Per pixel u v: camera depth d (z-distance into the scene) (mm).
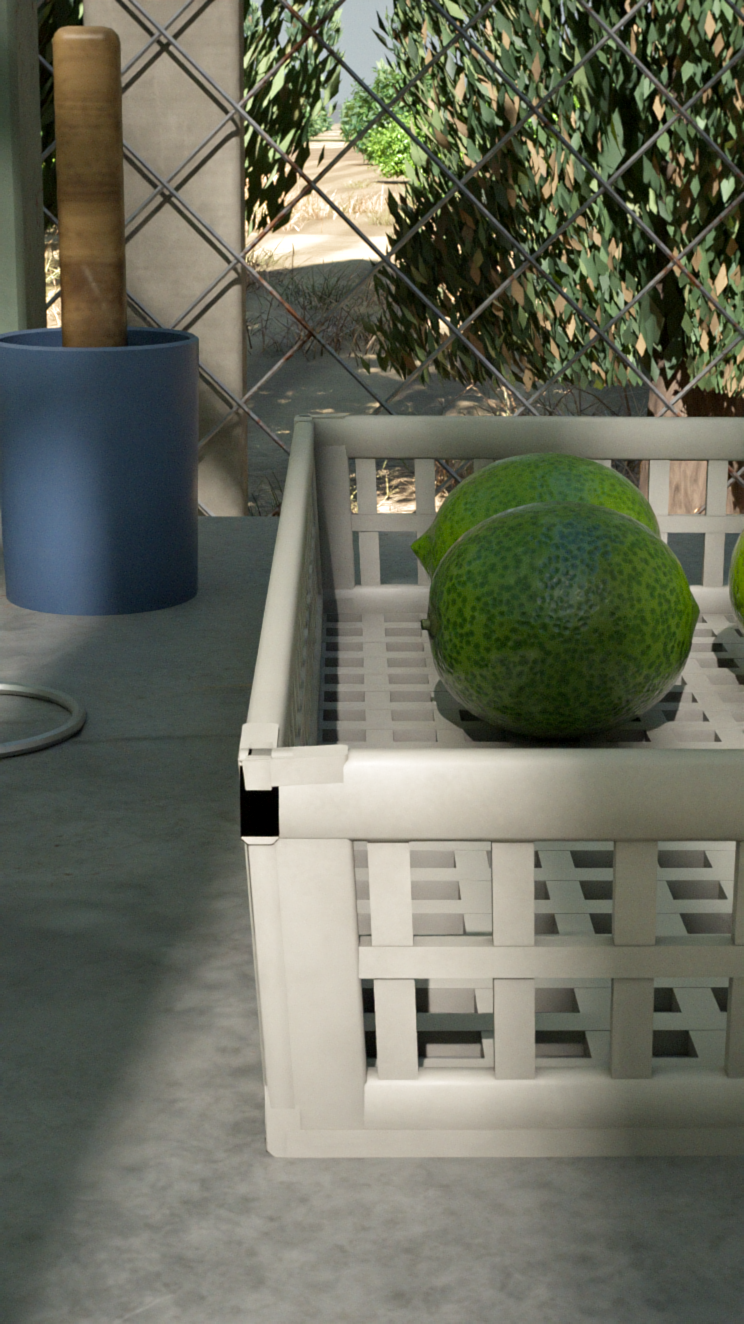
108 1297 282
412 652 607
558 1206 307
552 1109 320
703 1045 350
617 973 313
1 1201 307
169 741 535
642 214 3850
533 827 303
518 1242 297
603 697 497
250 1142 326
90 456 654
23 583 676
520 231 3816
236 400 1161
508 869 307
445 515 579
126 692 581
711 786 302
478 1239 298
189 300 1158
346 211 20860
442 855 444
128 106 1127
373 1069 322
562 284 3699
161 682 591
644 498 581
